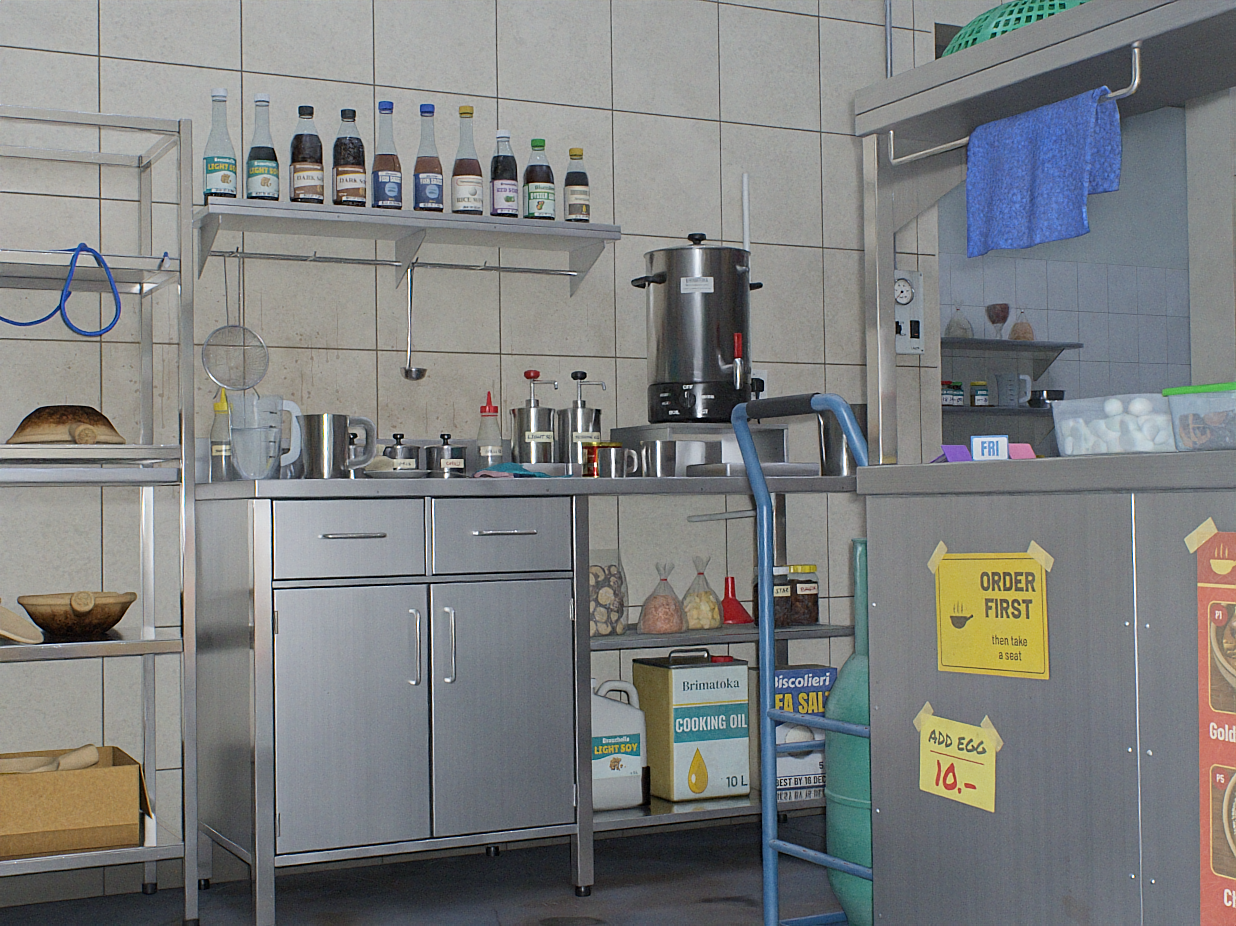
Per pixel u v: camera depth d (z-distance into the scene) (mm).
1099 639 1957
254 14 3796
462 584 3424
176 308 3698
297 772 3258
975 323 8360
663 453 3653
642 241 4227
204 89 3740
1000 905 2110
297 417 3352
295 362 3815
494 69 4058
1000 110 2226
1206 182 5246
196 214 3606
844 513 4479
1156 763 1878
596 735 3659
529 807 3476
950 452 2327
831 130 4495
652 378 3983
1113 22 1933
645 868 3792
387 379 3913
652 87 4253
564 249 4087
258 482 3206
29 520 3546
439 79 3993
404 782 3356
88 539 3599
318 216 3621
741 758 3829
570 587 3533
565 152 4137
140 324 3633
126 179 3657
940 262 8273
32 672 3540
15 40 3561
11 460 3503
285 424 3801
